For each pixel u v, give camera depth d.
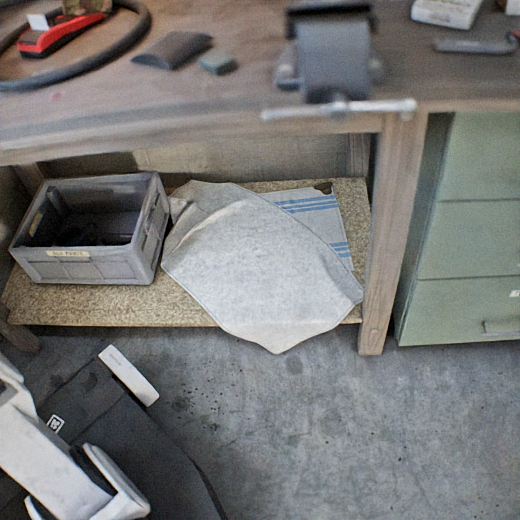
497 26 0.646
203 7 0.821
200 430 1.222
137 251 1.191
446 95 0.566
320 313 1.159
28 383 1.382
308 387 1.257
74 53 0.782
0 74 0.790
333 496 1.060
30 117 0.658
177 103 0.612
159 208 1.384
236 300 1.222
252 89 0.604
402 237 0.874
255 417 1.224
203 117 0.627
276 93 0.591
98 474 0.866
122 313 1.251
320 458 1.127
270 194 1.452
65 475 0.829
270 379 1.289
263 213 1.402
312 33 0.457
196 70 0.661
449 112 0.642
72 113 0.641
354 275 1.219
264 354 1.342
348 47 0.455
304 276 1.237
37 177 1.535
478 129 0.637
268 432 1.192
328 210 1.376
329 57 0.464
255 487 1.103
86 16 0.831
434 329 1.112
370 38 0.658
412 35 0.651
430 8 0.649
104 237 1.382
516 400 1.125
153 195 1.307
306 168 1.538
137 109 0.621
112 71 0.705
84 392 1.109
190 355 1.374
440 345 1.268
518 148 0.655
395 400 1.191
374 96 0.580
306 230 1.336
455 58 0.596
